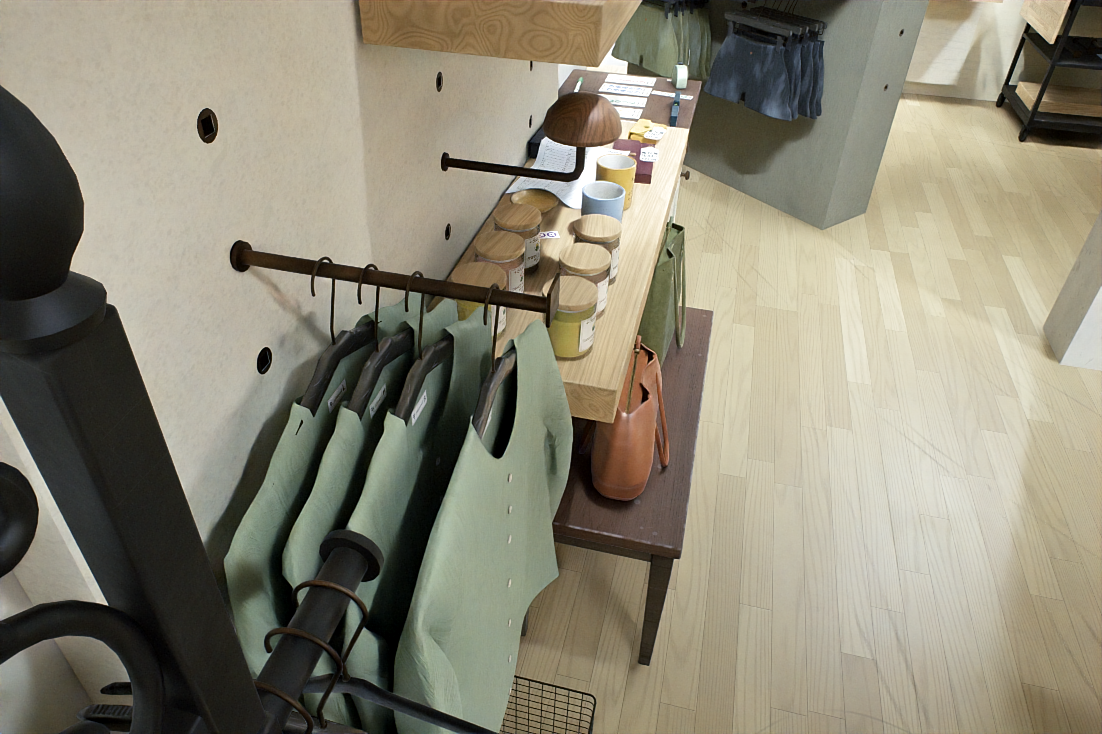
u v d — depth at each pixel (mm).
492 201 1687
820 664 1881
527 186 1769
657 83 2566
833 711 1787
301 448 784
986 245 3621
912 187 4127
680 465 1764
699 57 3792
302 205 910
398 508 806
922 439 2536
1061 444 2531
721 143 4034
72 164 577
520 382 892
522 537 1050
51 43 542
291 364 946
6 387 230
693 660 1883
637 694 1810
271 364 901
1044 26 4445
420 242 1304
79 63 568
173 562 293
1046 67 5102
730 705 1793
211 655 330
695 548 2158
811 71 3312
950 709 1796
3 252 199
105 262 625
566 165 1855
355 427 785
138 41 620
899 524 2243
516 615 1113
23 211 196
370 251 1116
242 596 726
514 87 1708
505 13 906
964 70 5229
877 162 3695
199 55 693
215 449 819
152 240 674
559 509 1650
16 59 518
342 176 995
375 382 826
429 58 1211
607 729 1742
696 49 3771
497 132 1638
